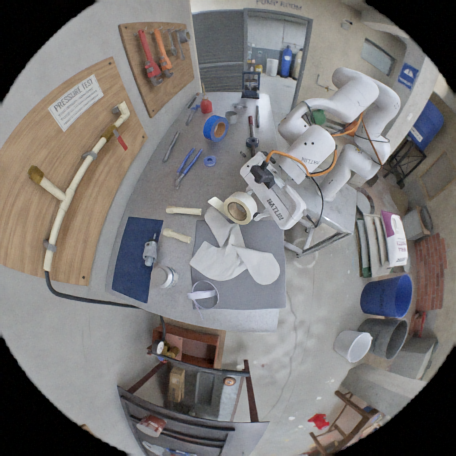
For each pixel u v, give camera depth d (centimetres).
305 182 70.3
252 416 24.5
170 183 58.7
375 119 24.6
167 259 46.3
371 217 112.0
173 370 66.7
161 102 59.8
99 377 18.8
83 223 31.9
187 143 69.0
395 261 73.0
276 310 39.0
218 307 40.0
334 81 22.2
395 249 74.8
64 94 10.8
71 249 26.7
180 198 55.5
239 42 108.0
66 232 25.0
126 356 42.4
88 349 22.5
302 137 25.8
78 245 29.7
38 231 14.9
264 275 43.4
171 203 54.8
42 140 11.2
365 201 143.2
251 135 66.9
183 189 57.1
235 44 111.1
